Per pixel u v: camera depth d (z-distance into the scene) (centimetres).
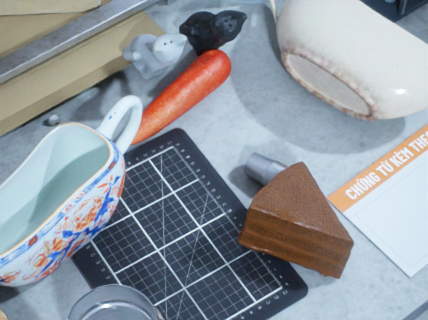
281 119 106.1
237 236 96.8
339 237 89.6
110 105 106.5
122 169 92.9
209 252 95.6
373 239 97.2
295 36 103.3
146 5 113.6
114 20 111.7
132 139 98.3
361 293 93.8
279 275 94.3
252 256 95.5
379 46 99.4
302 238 91.3
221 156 102.9
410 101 98.8
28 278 89.5
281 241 92.7
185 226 97.3
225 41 102.6
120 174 92.8
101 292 78.7
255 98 107.7
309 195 92.0
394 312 92.7
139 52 104.8
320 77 104.0
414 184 101.3
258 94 108.0
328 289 94.0
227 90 108.2
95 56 110.3
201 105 106.9
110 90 107.7
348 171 102.3
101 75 107.6
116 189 93.4
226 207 98.7
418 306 93.3
